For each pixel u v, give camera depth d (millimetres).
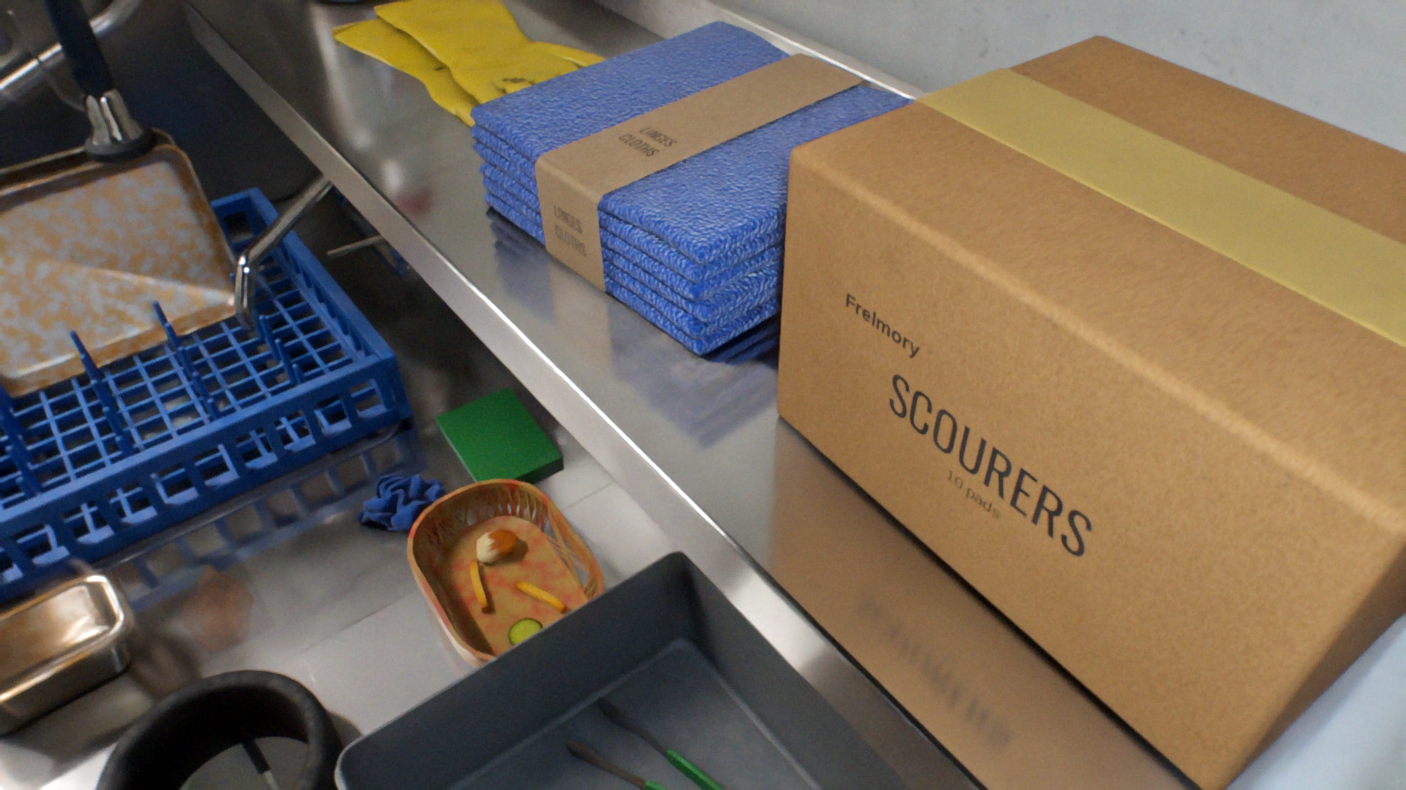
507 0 740
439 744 813
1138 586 262
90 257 1242
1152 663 269
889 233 289
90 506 1389
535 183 464
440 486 1101
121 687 932
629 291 443
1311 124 322
